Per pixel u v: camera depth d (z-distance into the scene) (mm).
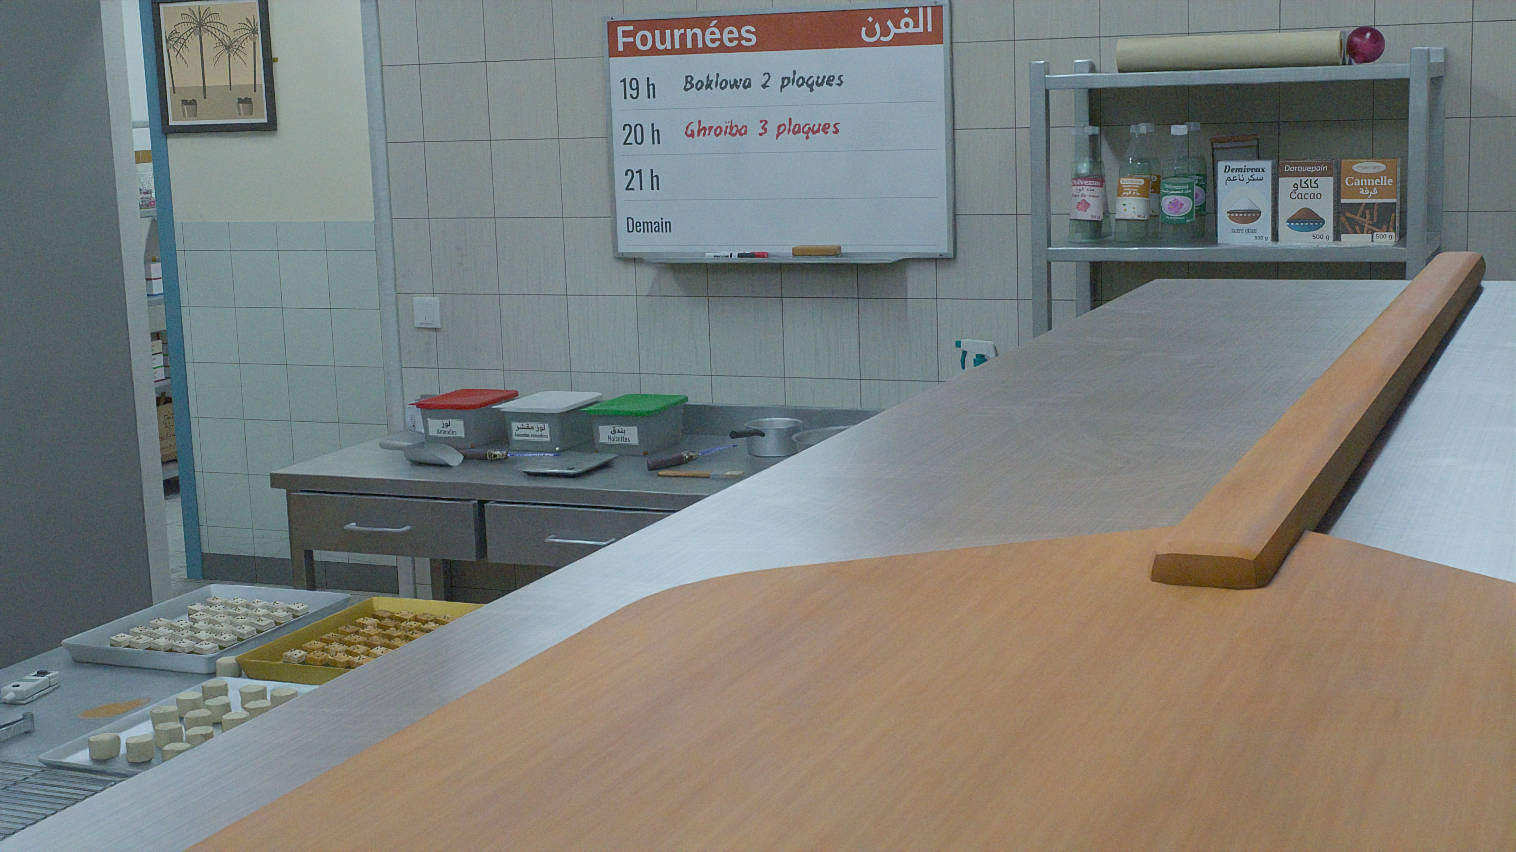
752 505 764
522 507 4628
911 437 894
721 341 5161
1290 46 4138
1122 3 4631
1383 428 875
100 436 5775
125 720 2944
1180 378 1032
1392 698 474
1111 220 4725
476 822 415
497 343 5414
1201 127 4610
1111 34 4652
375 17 5373
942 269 4903
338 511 4826
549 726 475
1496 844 385
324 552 7283
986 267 4860
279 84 7021
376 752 461
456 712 488
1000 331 4873
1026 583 591
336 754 495
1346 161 4193
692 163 5087
